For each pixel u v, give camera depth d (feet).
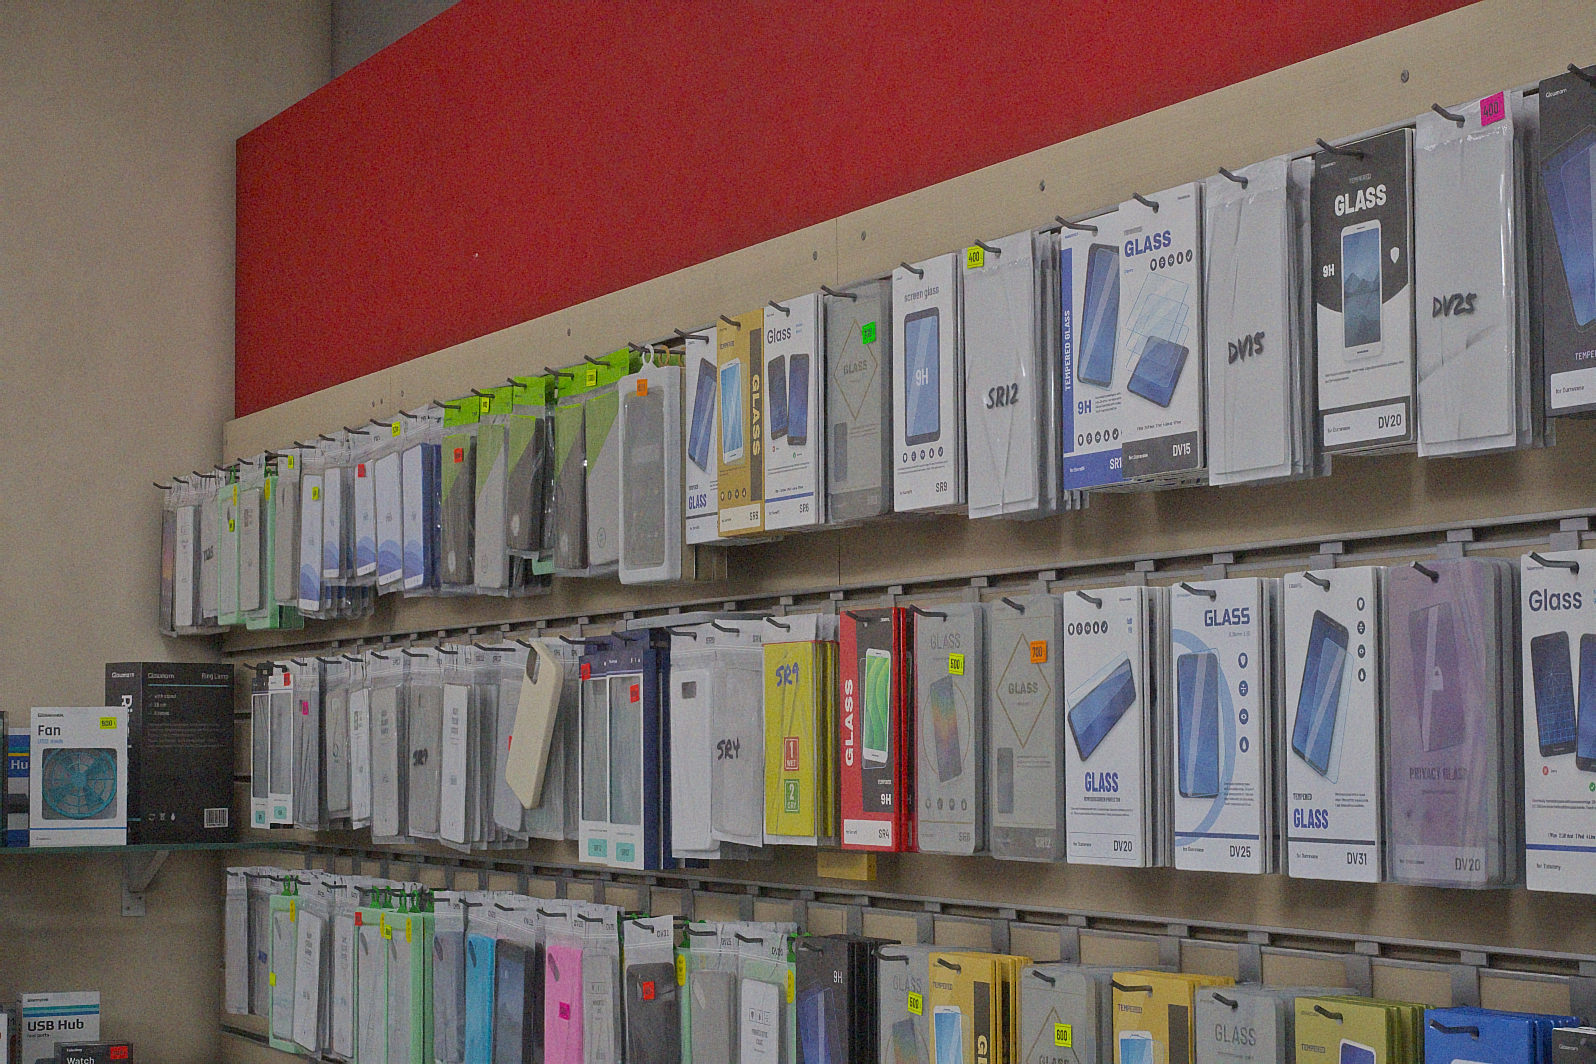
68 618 13.784
